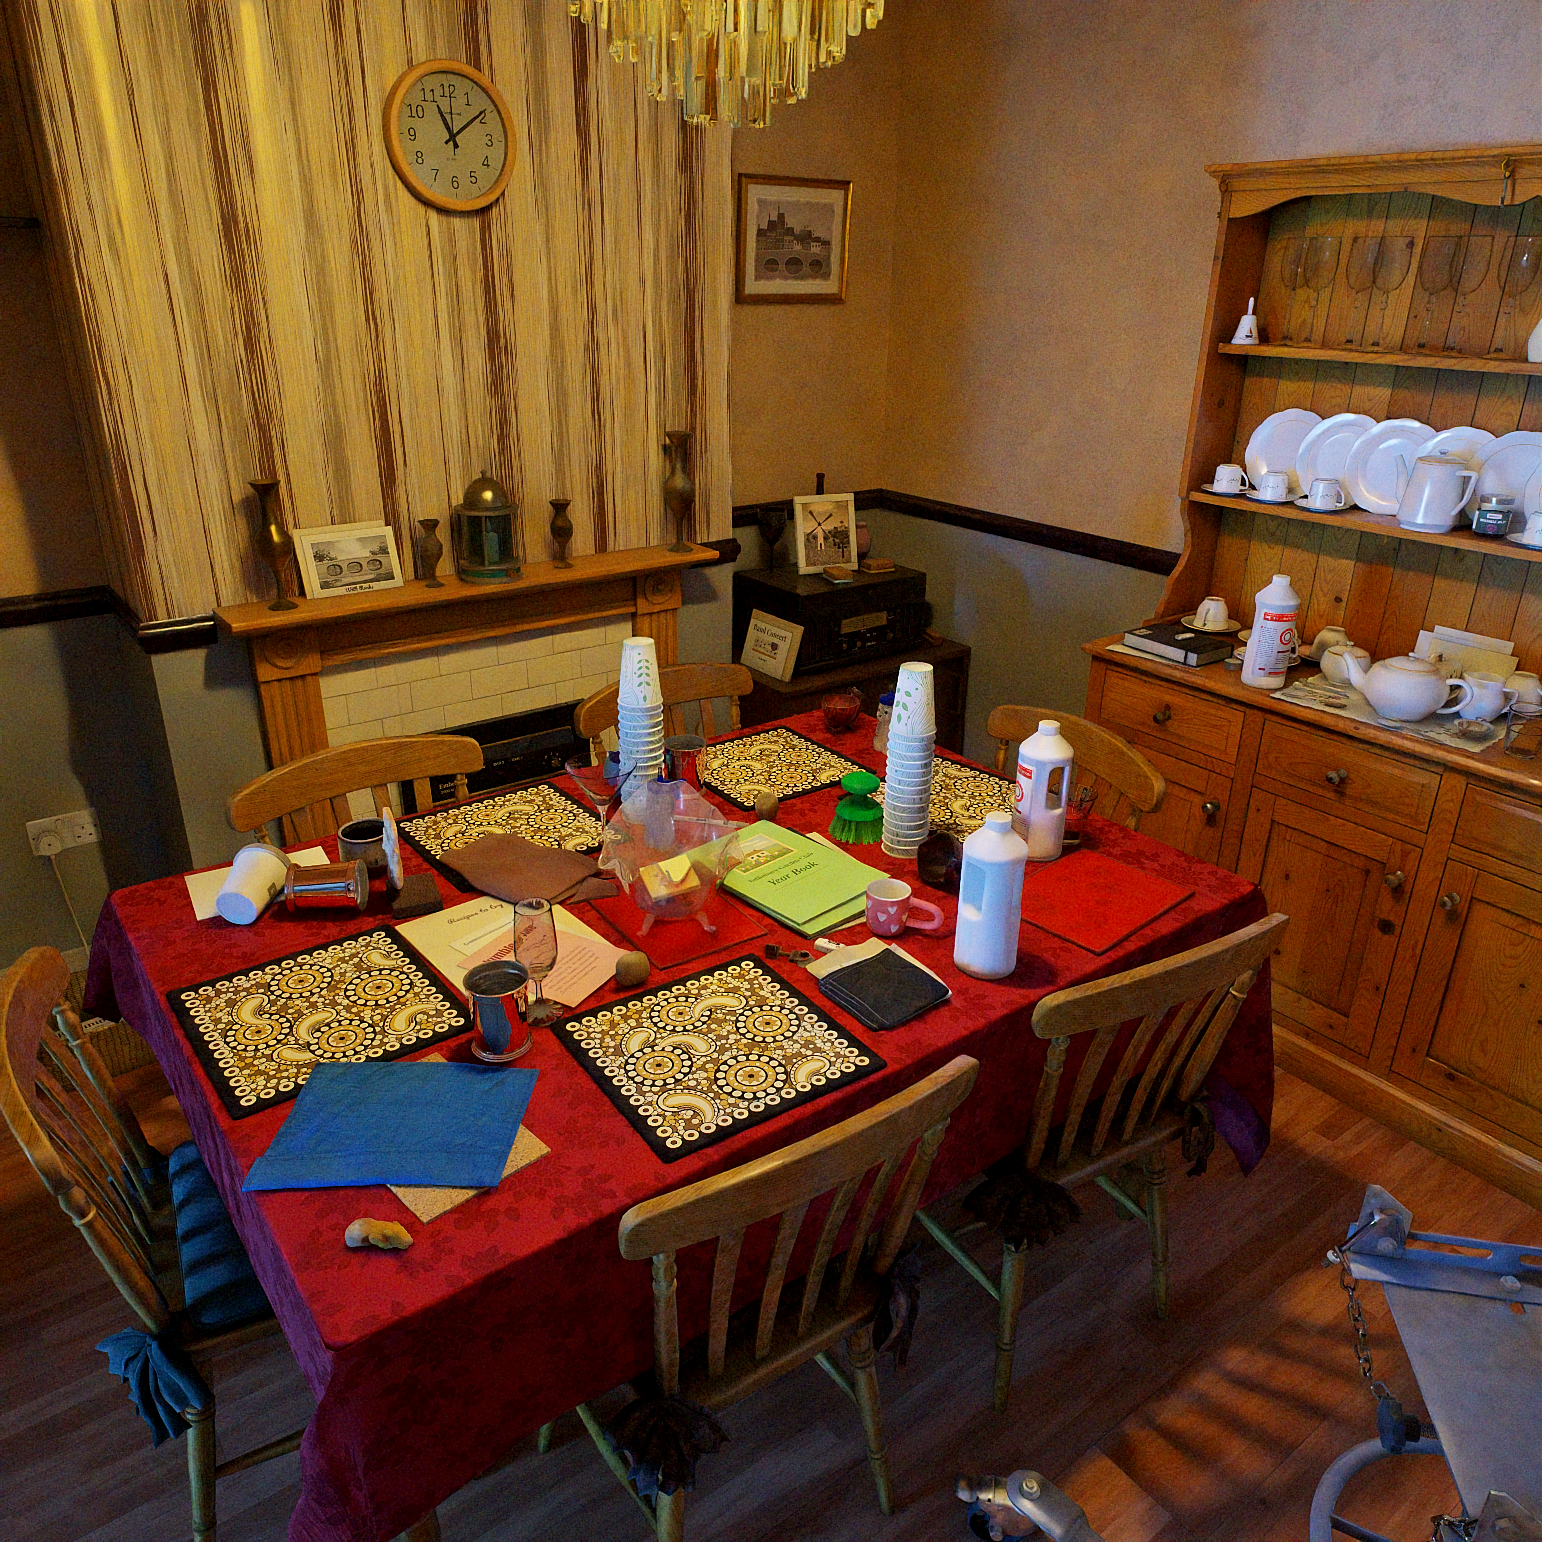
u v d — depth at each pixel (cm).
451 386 263.4
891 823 201.0
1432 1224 226.6
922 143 352.6
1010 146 327.9
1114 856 204.1
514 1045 149.0
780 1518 171.5
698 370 300.4
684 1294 137.3
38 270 242.0
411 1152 132.9
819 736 254.2
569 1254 124.1
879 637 364.1
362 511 260.4
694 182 283.1
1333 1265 216.8
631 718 205.2
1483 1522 89.4
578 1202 127.0
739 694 274.6
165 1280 154.8
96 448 238.6
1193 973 157.0
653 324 288.6
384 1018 156.7
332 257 240.2
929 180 353.7
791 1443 182.4
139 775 285.8
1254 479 284.8
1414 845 235.4
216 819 262.9
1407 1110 247.6
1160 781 216.7
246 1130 136.8
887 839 202.8
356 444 255.0
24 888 278.3
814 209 347.1
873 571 364.5
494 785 295.7
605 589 300.0
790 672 343.4
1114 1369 195.6
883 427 393.2
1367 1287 212.2
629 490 299.5
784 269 348.3
